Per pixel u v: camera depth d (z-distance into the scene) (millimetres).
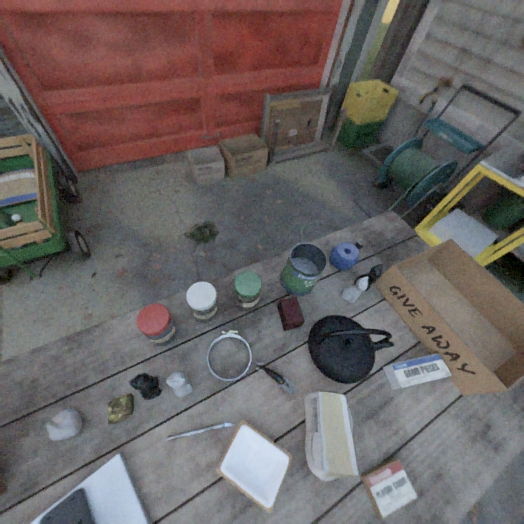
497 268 1942
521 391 650
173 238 1811
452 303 780
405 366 618
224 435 537
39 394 548
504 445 576
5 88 1431
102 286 1547
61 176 1789
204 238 1835
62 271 1580
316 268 739
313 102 2299
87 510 436
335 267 821
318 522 475
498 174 1287
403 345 691
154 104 1987
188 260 1716
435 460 547
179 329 658
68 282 1541
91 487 460
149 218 1898
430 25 2133
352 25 2090
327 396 506
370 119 2532
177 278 1628
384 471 510
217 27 1793
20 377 563
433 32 2129
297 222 2022
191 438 529
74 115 1800
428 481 525
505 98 1887
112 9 1480
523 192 1240
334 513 484
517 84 1807
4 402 534
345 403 509
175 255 1729
